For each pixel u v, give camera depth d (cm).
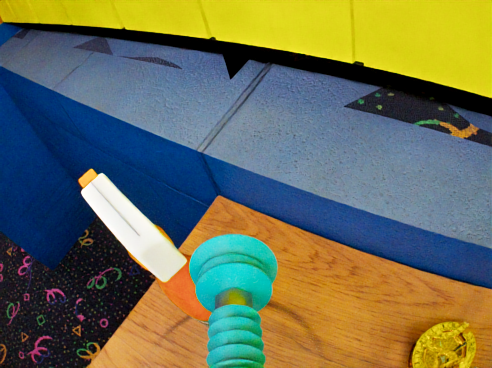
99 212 21.3
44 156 126.7
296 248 39.5
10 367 96.4
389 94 41.9
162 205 72.6
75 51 72.7
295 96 45.4
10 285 132.6
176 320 35.2
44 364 99.9
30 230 124.6
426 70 31.7
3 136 107.9
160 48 62.8
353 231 35.6
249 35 42.5
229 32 44.0
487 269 26.6
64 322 116.7
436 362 22.2
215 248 11.4
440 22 27.2
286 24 38.1
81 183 23.7
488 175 29.8
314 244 39.3
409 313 29.8
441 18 26.8
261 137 41.5
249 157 39.7
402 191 31.9
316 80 46.8
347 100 42.8
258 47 55.2
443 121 36.6
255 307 10.7
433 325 27.7
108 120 53.5
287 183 36.0
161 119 47.8
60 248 140.7
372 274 34.6
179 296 26.6
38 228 128.4
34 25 101.0
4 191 111.3
